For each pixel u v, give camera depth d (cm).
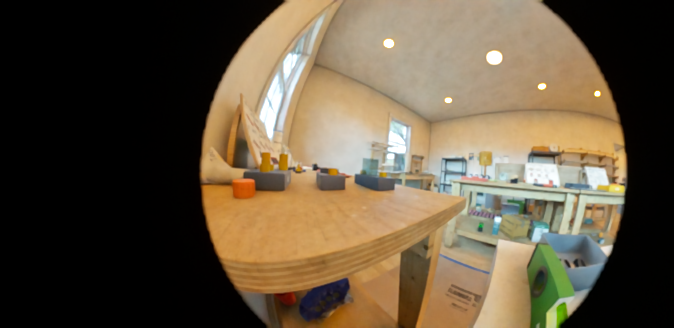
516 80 165.4
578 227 38.3
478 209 188.6
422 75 222.7
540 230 72.8
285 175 13.9
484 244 128.7
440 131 462.2
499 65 146.5
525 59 104.6
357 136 261.9
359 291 40.1
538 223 78.5
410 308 22.8
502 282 7.7
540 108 215.3
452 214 17.6
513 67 136.4
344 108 228.1
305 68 105.1
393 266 92.5
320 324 14.6
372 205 14.4
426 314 45.2
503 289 6.7
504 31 73.4
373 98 280.8
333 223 8.1
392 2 59.9
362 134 271.3
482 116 351.5
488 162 207.1
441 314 44.5
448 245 128.6
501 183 96.6
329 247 5.2
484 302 5.9
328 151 214.5
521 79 155.9
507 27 63.7
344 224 8.3
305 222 7.0
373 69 203.6
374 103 285.4
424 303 21.4
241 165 22.9
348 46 131.9
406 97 318.4
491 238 100.8
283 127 96.9
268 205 7.1
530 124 248.8
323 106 192.1
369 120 281.2
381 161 321.1
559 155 186.6
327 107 199.0
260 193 8.9
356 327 20.0
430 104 347.7
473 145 375.0
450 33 109.7
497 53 118.3
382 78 235.9
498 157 320.4
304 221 7.1
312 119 180.2
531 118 244.5
